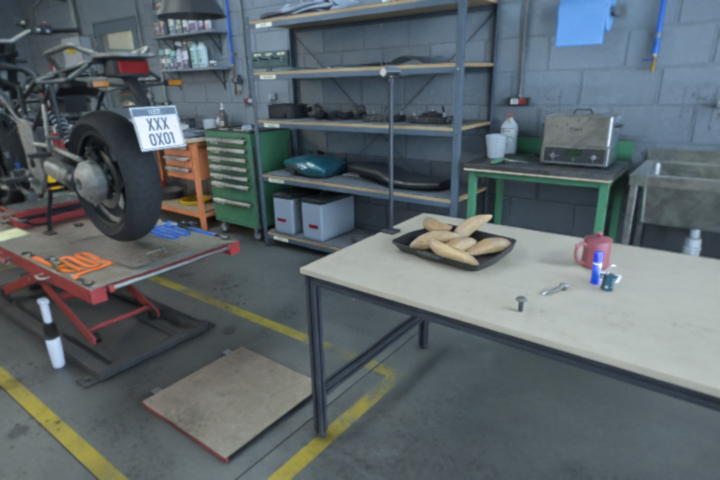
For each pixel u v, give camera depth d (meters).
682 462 1.762
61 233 2.670
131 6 5.335
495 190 3.315
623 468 1.740
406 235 1.901
